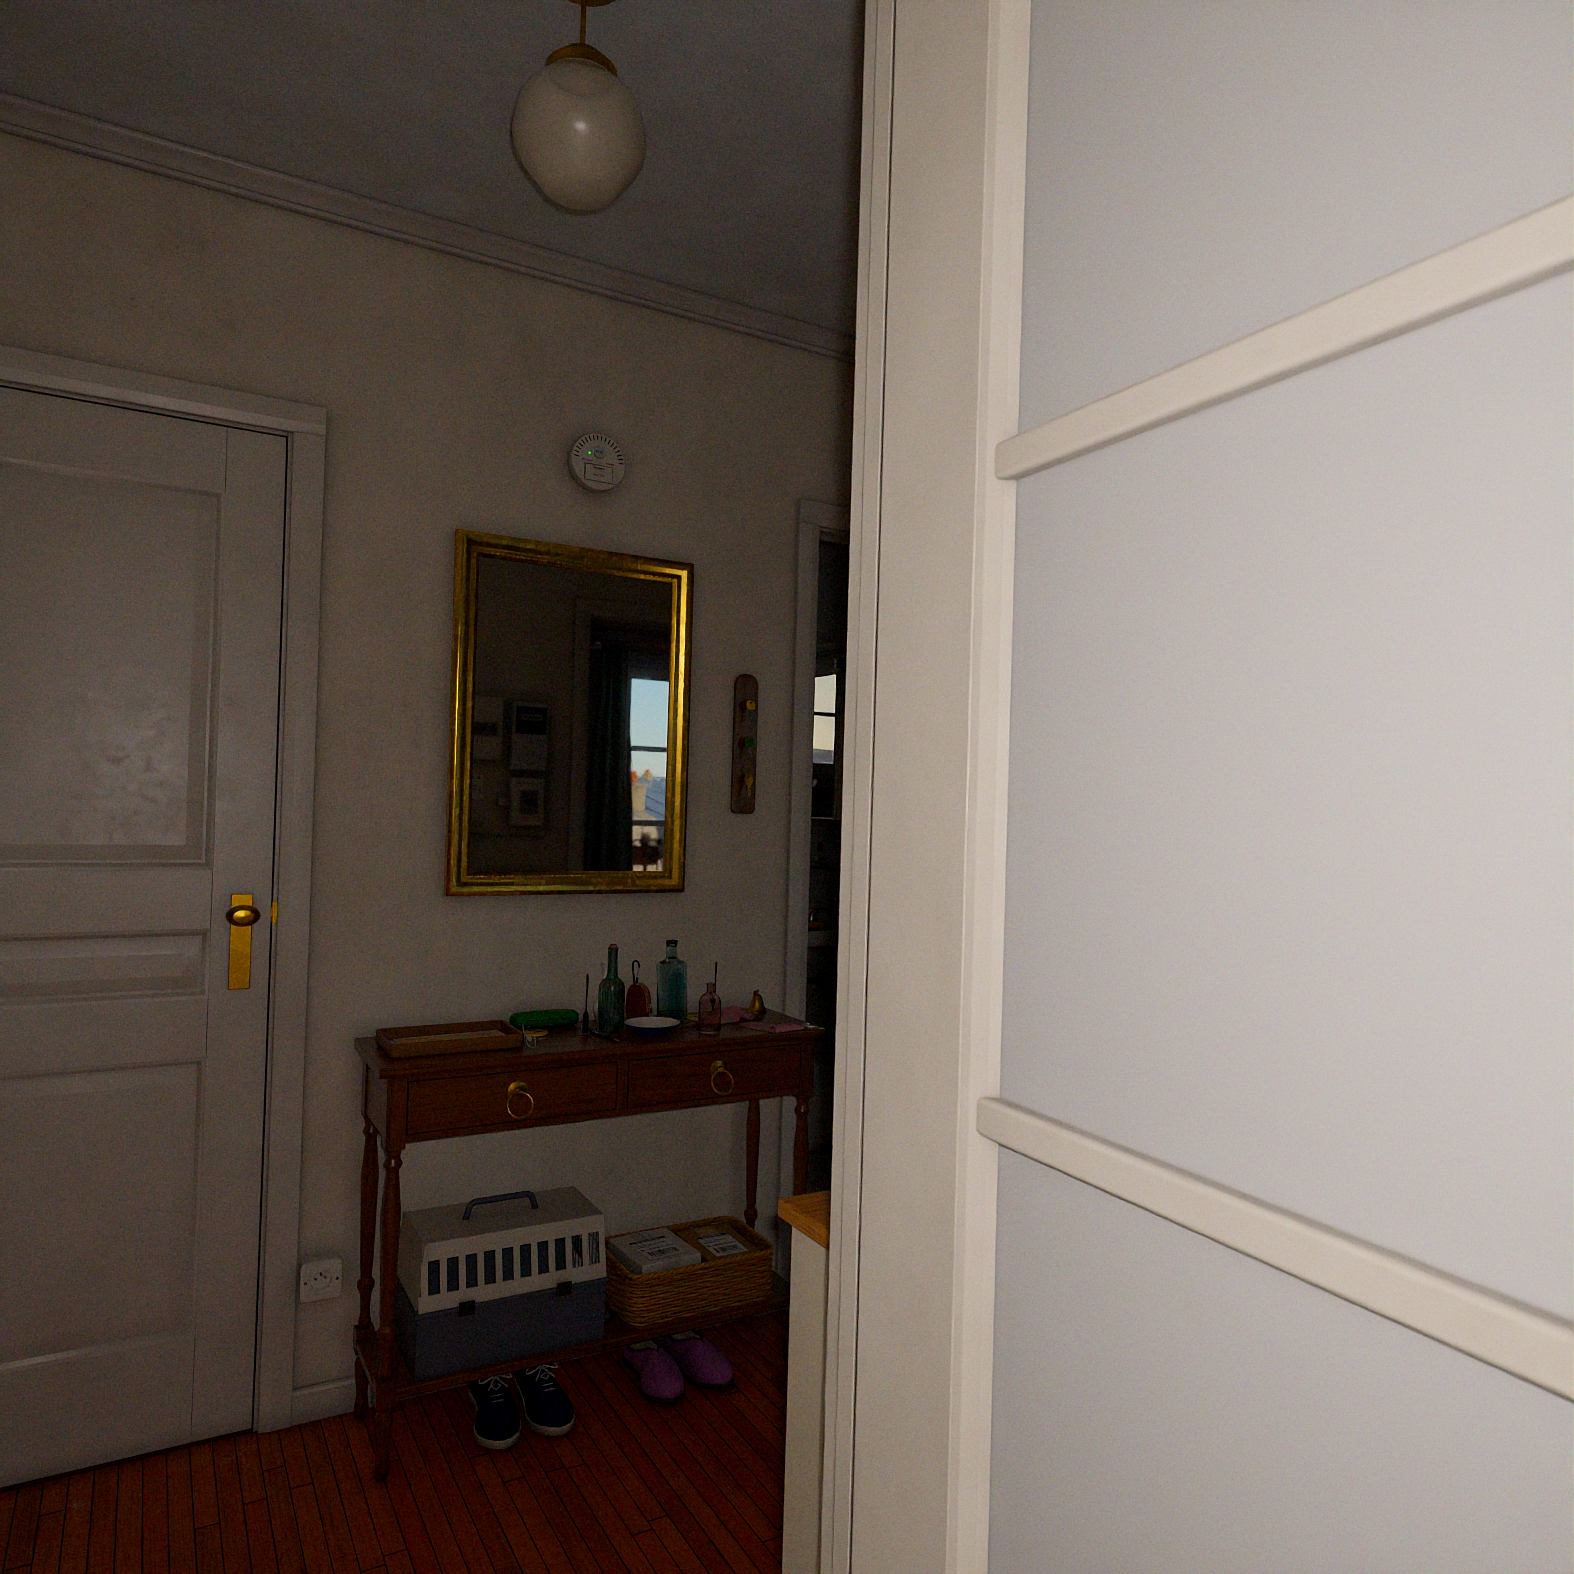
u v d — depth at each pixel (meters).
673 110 2.032
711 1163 2.842
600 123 1.615
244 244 2.294
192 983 2.263
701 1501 2.126
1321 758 0.492
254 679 2.308
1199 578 0.556
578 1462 2.239
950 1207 0.691
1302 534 0.504
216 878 2.275
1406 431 0.462
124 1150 2.202
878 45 0.867
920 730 0.735
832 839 4.803
